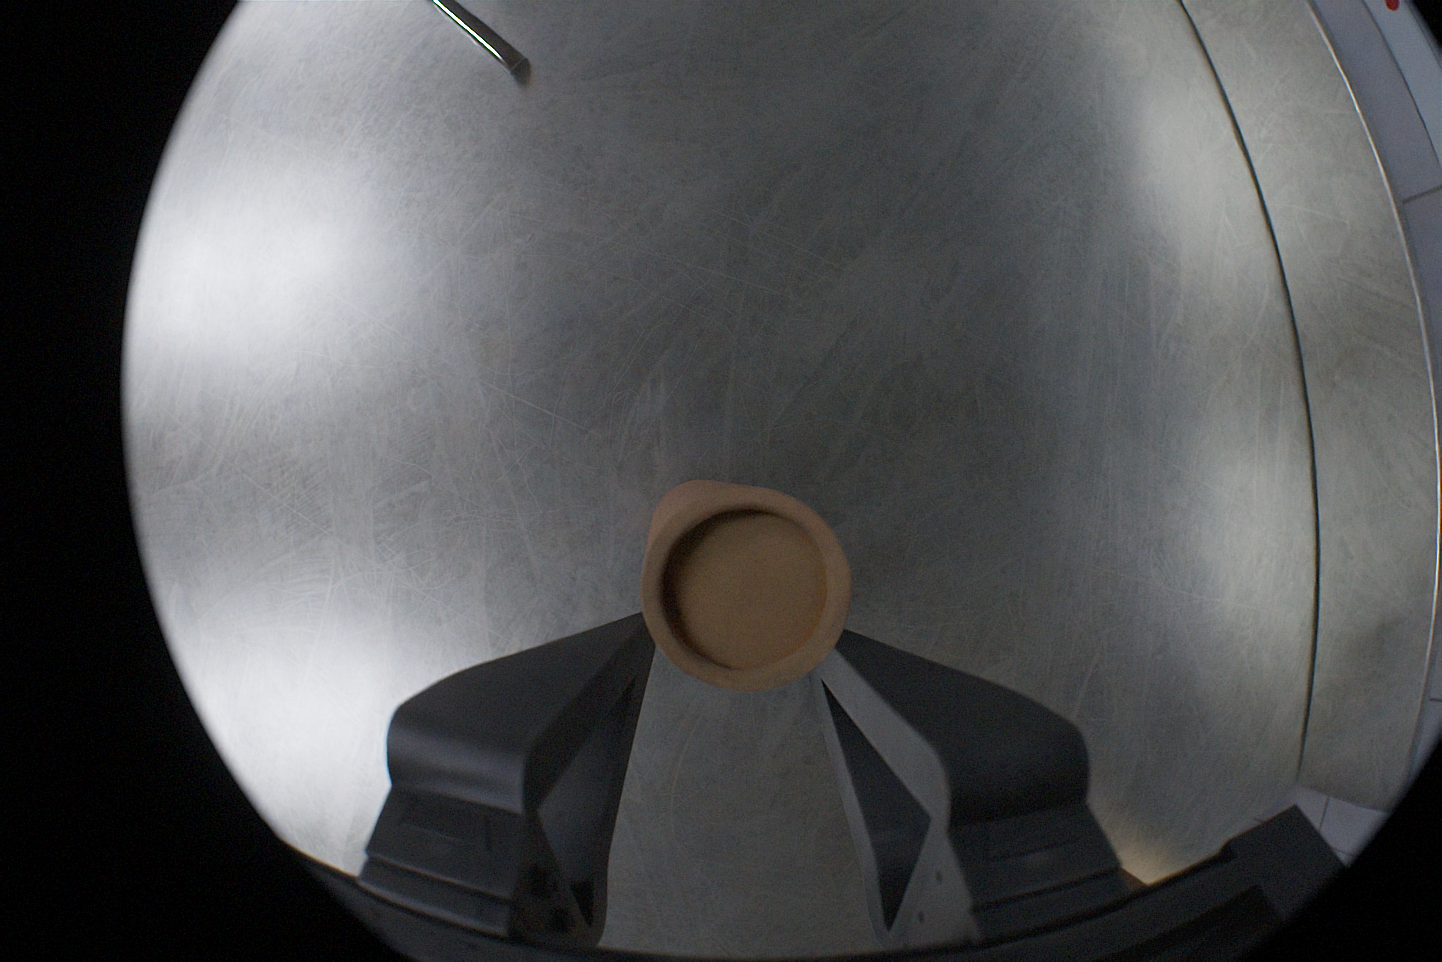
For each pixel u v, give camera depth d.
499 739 0.059
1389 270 0.225
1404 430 0.226
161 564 0.144
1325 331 0.278
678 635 0.103
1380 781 0.203
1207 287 0.285
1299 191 0.277
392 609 0.181
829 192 0.239
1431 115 0.189
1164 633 0.256
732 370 0.222
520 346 0.205
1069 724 0.070
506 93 0.212
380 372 0.190
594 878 0.075
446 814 0.051
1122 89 0.288
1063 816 0.062
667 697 0.203
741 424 0.221
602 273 0.215
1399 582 0.225
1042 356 0.253
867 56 0.251
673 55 0.230
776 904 0.199
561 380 0.208
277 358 0.177
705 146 0.229
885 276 0.240
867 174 0.244
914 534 0.231
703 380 0.220
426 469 0.191
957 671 0.095
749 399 0.223
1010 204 0.258
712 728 0.205
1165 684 0.253
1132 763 0.245
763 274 0.229
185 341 0.161
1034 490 0.245
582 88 0.220
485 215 0.206
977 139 0.259
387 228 0.195
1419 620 0.205
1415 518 0.217
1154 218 0.280
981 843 0.059
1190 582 0.262
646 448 0.212
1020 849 0.057
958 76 0.261
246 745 0.146
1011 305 0.252
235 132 0.174
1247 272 0.296
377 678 0.175
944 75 0.260
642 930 0.183
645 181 0.222
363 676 0.173
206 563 0.155
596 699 0.087
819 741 0.213
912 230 0.245
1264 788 0.269
